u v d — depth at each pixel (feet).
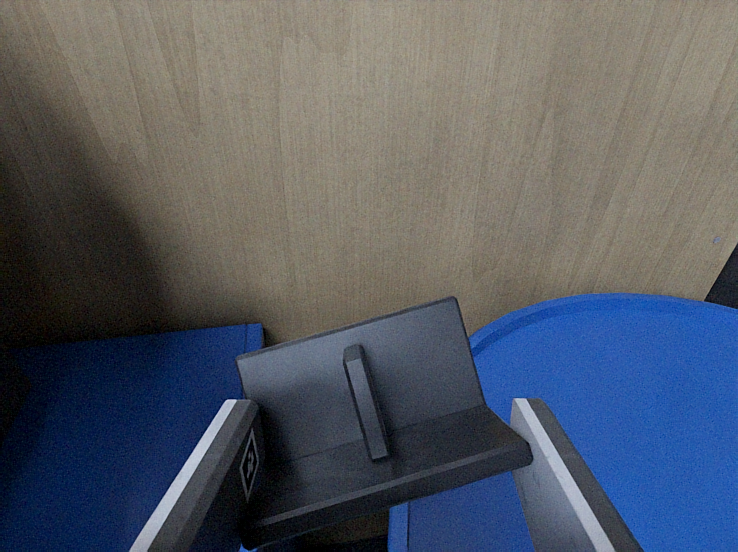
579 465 0.322
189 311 1.792
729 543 1.155
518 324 1.741
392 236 1.743
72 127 1.329
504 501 1.230
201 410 1.458
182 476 0.318
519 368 1.597
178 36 1.239
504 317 1.723
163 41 1.240
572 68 1.475
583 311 1.835
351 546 3.379
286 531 0.347
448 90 1.449
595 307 1.831
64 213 1.476
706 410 1.470
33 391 1.506
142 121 1.351
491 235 1.820
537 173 1.686
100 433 1.388
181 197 1.510
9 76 1.228
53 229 1.501
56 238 1.521
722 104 1.645
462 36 1.361
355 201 1.628
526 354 1.649
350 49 1.331
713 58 1.536
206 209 1.550
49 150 1.355
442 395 0.467
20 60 1.211
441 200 1.685
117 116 1.332
